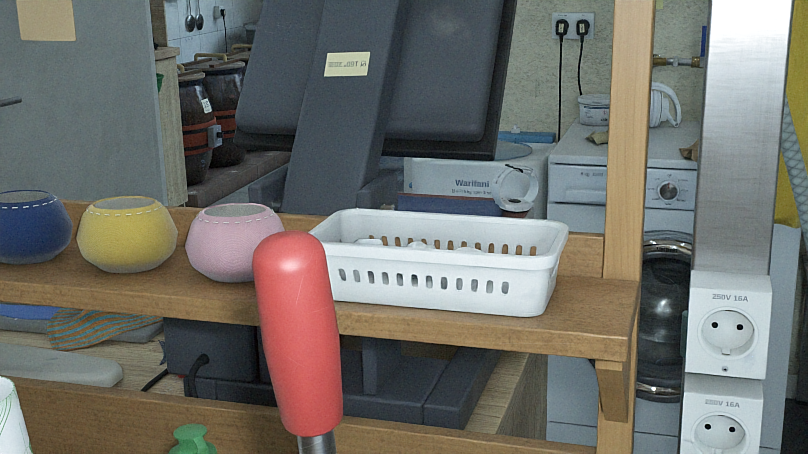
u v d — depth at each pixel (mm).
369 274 825
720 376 826
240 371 1085
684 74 2869
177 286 817
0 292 844
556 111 3002
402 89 1122
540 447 882
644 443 2604
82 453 1030
